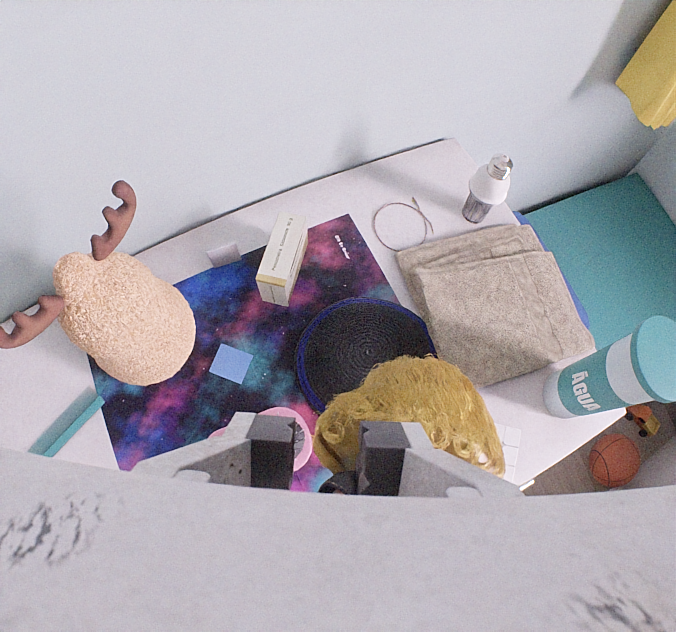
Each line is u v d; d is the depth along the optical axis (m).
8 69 0.227
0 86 0.235
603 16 0.361
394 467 0.081
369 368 0.398
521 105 0.516
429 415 0.103
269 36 0.303
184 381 0.449
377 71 0.383
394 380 0.114
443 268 0.452
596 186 0.975
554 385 0.394
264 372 0.447
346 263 0.478
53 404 0.452
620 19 0.368
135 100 0.312
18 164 0.309
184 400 0.443
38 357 0.471
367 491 0.083
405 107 0.452
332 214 0.500
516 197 0.840
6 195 0.332
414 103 0.450
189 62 0.299
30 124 0.281
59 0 0.200
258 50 0.313
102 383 0.455
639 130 0.721
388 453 0.080
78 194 0.380
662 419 1.120
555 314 0.428
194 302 0.476
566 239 0.864
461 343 0.424
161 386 0.449
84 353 0.468
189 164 0.414
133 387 0.451
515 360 0.416
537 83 0.474
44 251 0.429
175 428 0.435
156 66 0.289
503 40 0.380
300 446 0.407
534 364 0.413
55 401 0.453
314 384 0.423
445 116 0.493
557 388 0.386
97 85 0.280
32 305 0.507
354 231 0.490
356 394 0.110
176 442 0.430
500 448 0.107
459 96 0.461
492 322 0.430
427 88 0.430
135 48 0.265
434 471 0.071
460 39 0.366
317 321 0.449
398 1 0.302
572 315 0.430
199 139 0.387
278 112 0.394
